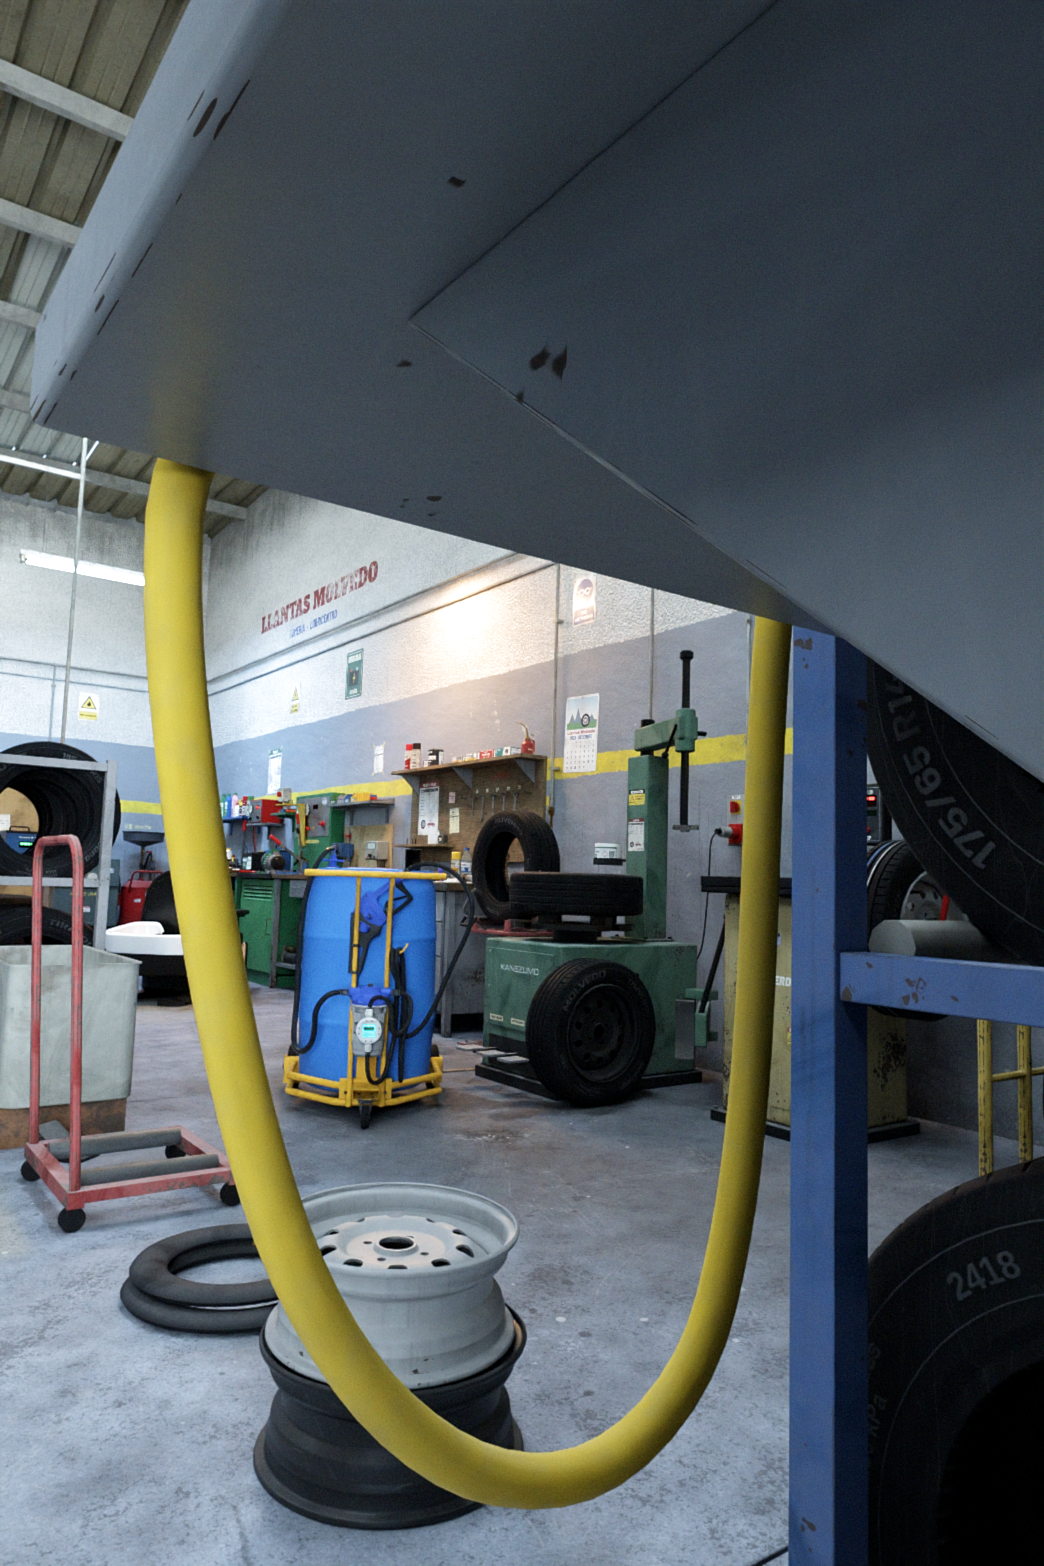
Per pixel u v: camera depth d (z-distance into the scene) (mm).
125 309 174
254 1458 1509
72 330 188
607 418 127
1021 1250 689
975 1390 723
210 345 185
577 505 258
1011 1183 706
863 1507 719
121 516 11109
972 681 85
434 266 159
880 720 857
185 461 238
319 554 9203
